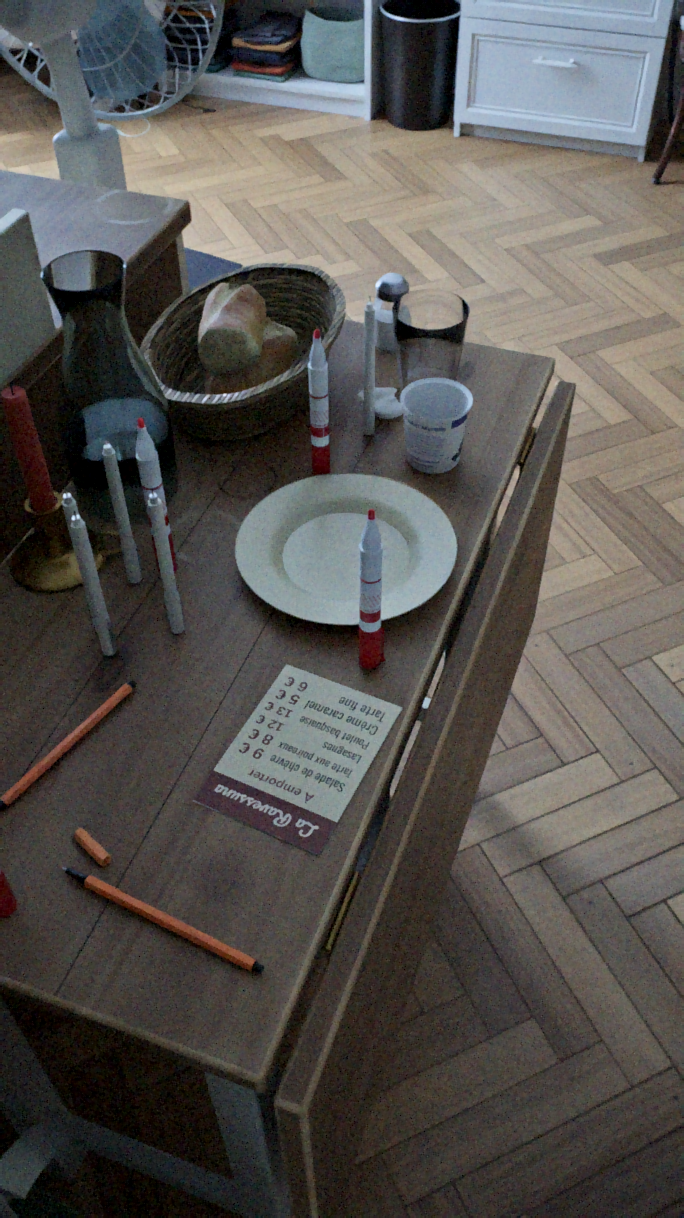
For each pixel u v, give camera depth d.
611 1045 1.353
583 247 2.799
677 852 1.544
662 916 1.475
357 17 3.370
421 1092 1.316
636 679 1.772
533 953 1.440
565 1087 1.318
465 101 3.197
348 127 3.361
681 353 2.446
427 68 3.186
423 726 0.821
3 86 3.641
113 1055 1.353
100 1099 1.316
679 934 1.456
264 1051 0.624
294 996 0.647
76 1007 0.644
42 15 1.172
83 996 0.648
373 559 0.739
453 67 3.245
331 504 0.948
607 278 2.686
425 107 3.276
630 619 1.867
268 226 2.906
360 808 0.739
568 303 2.605
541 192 3.026
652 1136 1.277
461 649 0.875
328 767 0.761
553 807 1.600
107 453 0.797
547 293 2.639
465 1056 1.346
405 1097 1.312
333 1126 0.754
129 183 3.103
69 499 0.757
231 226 2.909
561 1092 1.314
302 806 0.738
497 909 1.486
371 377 0.983
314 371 0.894
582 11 2.922
